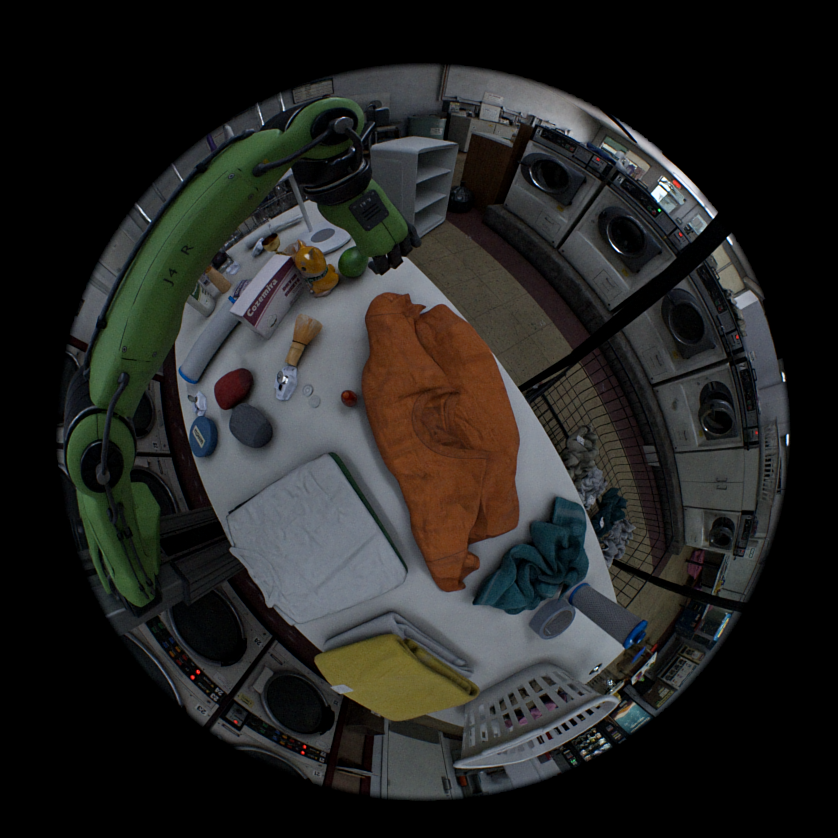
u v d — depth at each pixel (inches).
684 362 30.68
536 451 16.77
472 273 55.98
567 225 38.36
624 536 31.68
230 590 38.06
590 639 15.06
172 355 47.06
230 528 12.71
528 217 46.83
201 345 13.30
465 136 55.69
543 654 14.71
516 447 14.66
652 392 46.92
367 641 11.31
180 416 45.73
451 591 14.40
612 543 31.36
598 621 10.64
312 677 35.25
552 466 16.75
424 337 15.80
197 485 44.41
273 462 15.36
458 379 15.08
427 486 14.37
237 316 12.43
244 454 15.20
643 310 11.21
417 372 14.44
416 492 14.43
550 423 52.72
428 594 15.11
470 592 15.31
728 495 19.71
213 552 16.22
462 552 13.37
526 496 16.37
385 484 15.81
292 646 41.08
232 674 15.61
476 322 54.11
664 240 15.42
